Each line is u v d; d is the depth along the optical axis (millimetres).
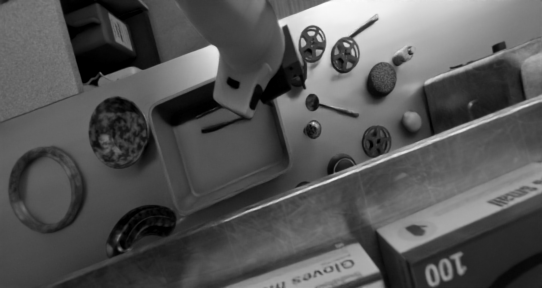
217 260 292
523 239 223
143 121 831
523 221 222
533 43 547
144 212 845
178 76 830
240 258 293
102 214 842
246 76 337
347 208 294
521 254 223
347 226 295
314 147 852
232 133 839
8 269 841
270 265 294
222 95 355
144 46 1661
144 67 1667
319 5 833
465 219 245
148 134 795
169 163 756
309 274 252
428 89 816
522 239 223
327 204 293
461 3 846
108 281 290
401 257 235
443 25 847
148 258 290
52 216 838
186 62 829
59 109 824
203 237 290
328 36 838
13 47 812
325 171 857
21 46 813
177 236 292
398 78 850
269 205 291
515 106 304
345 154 810
